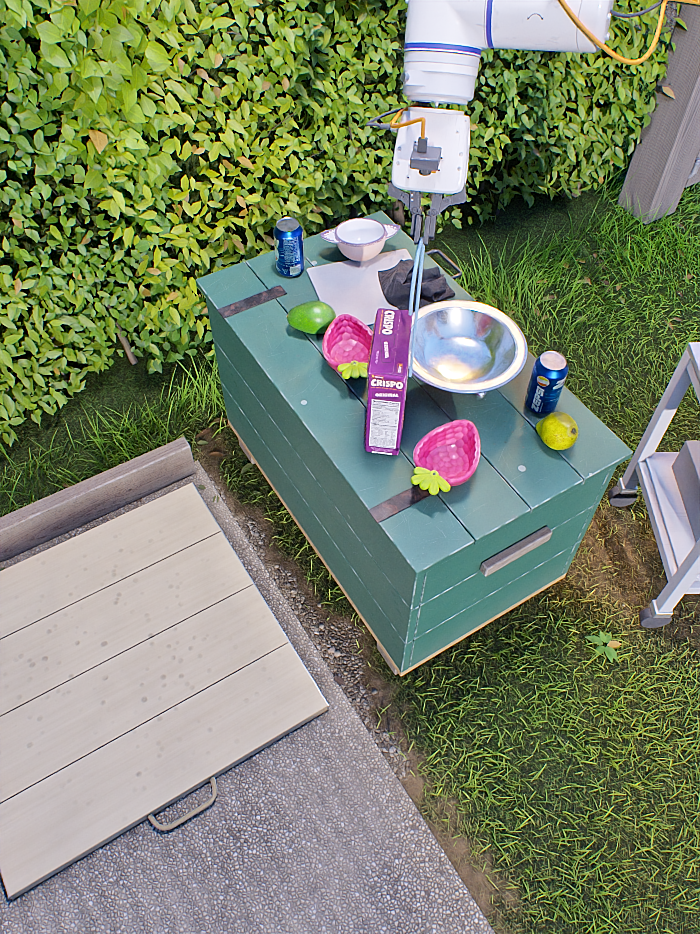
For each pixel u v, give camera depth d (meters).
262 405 1.733
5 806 1.571
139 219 1.898
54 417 2.217
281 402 1.595
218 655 1.767
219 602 1.846
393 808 1.606
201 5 1.642
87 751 1.637
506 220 2.789
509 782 1.625
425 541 1.335
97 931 1.469
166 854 1.549
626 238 2.738
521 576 1.667
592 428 1.490
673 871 1.538
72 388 2.189
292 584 1.912
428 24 0.966
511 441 1.468
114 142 1.803
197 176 1.989
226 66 1.887
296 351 1.600
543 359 1.429
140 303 2.046
